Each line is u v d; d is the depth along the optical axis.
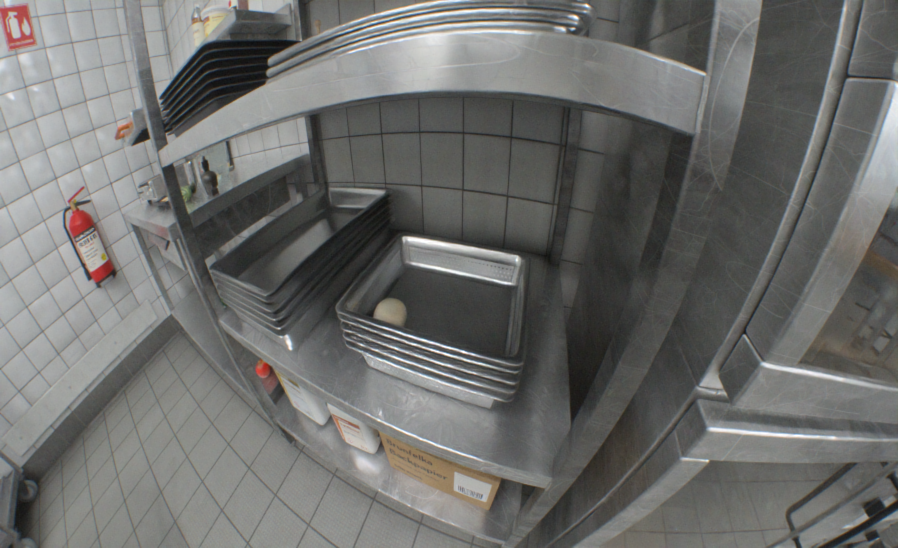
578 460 0.271
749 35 0.059
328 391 0.438
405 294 0.538
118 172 0.811
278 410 0.835
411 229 0.939
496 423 0.393
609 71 0.109
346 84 0.168
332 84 0.171
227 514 0.652
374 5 0.604
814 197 0.066
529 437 0.369
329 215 0.842
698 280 0.199
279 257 0.635
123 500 0.509
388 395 0.438
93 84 0.537
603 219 0.569
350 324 0.423
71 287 0.596
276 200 0.909
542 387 0.437
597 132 0.577
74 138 0.509
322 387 0.444
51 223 0.458
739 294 0.136
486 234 0.844
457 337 0.445
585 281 0.688
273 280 0.551
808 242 0.072
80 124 0.525
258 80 0.296
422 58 0.144
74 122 0.489
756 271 0.117
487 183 0.765
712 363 0.162
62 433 0.484
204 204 0.540
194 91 0.260
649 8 0.269
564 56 0.116
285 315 0.459
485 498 0.576
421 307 0.507
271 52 0.312
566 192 0.645
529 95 0.135
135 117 0.561
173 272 1.306
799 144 0.070
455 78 0.144
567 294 0.830
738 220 0.140
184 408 0.948
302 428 0.793
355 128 0.824
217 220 0.663
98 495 0.460
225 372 0.940
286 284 0.445
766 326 0.108
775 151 0.092
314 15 0.659
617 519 0.273
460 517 0.606
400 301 0.469
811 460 0.102
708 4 0.068
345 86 0.169
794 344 0.087
